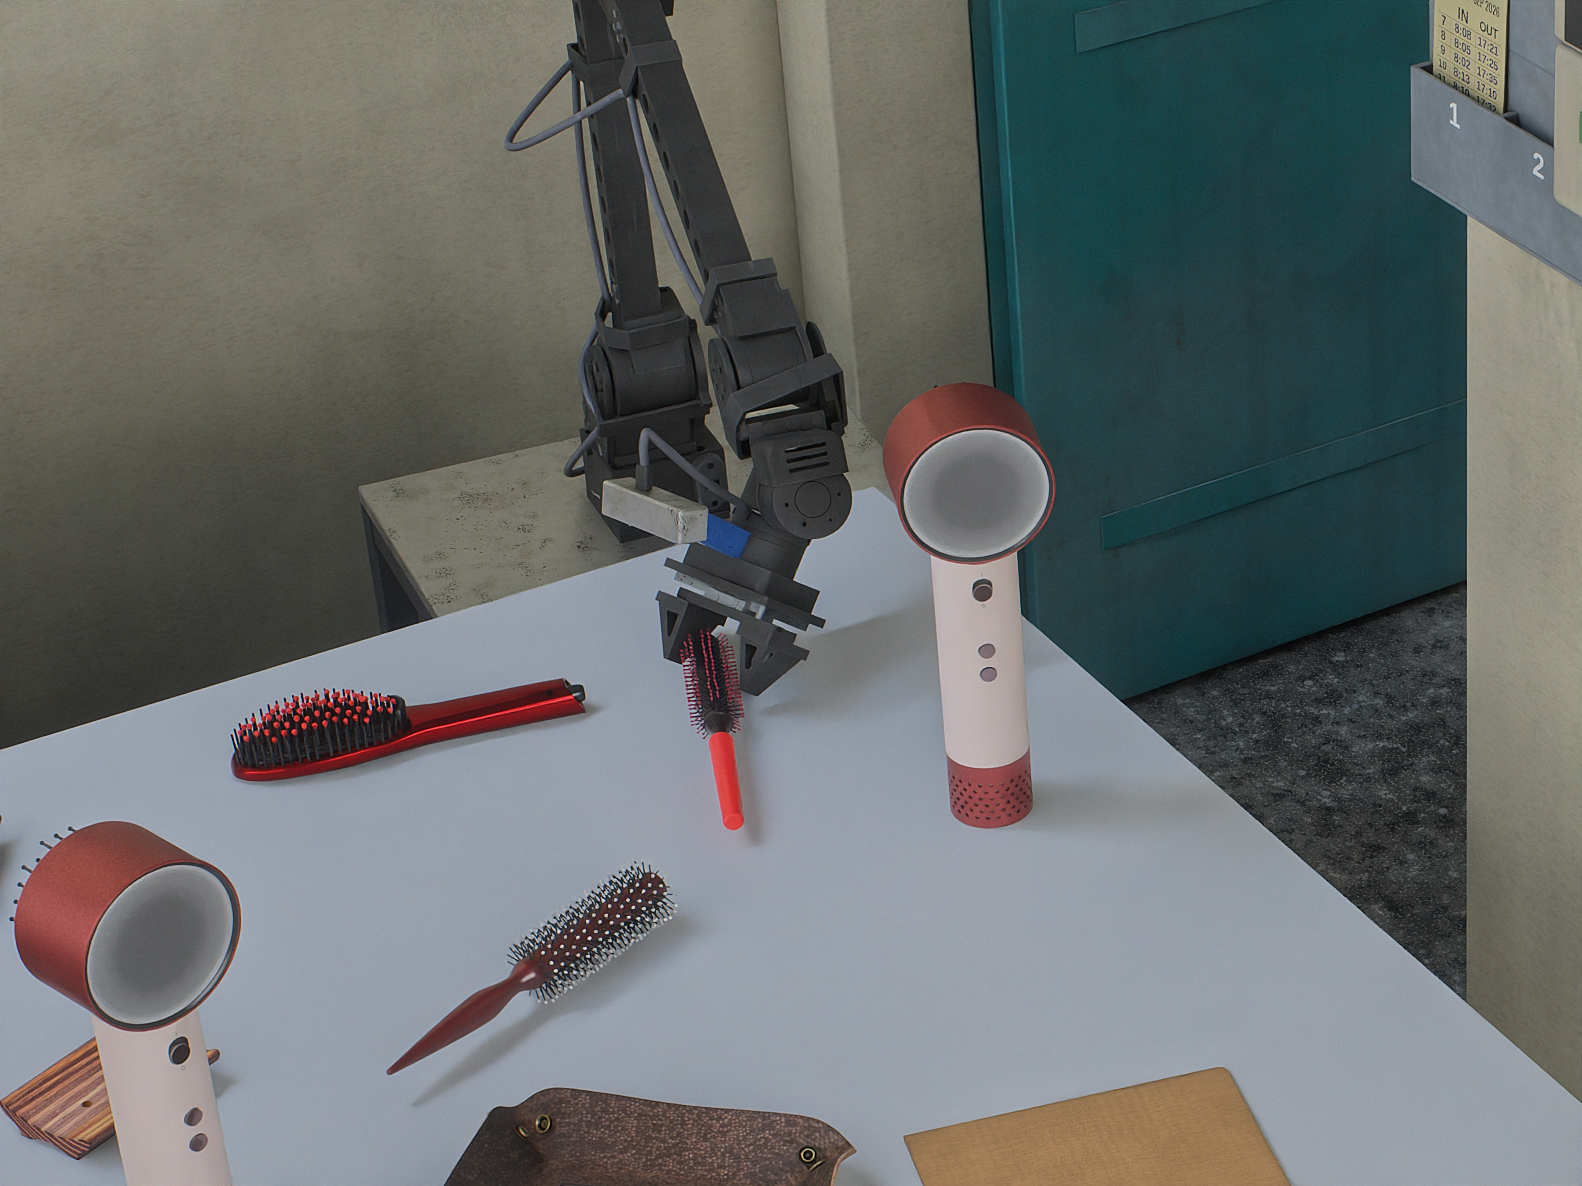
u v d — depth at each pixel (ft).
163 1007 8.036
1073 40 13.505
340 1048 9.177
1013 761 9.817
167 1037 8.082
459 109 12.812
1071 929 9.561
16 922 7.941
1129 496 14.487
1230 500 14.746
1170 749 10.175
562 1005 9.311
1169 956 9.478
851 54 13.124
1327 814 14.385
